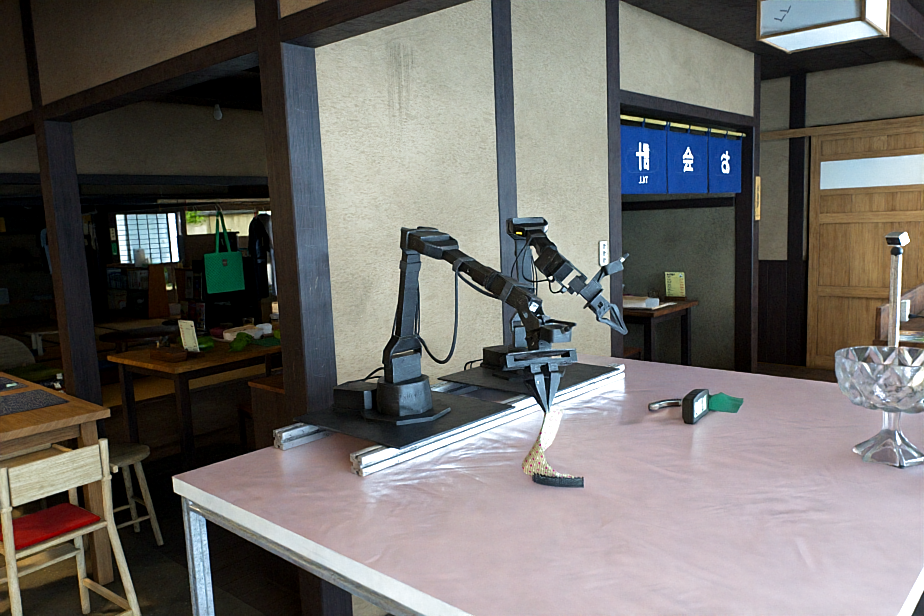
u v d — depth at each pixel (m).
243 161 6.451
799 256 6.061
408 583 1.002
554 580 0.993
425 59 2.578
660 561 1.034
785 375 5.876
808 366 6.095
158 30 2.591
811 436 1.553
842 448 1.470
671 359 5.682
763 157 6.157
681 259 5.521
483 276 1.455
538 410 1.850
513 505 1.255
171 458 4.438
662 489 1.297
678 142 4.292
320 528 1.195
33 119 3.476
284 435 1.613
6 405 2.943
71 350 3.547
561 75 3.229
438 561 1.063
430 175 2.630
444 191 2.692
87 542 3.204
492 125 2.882
